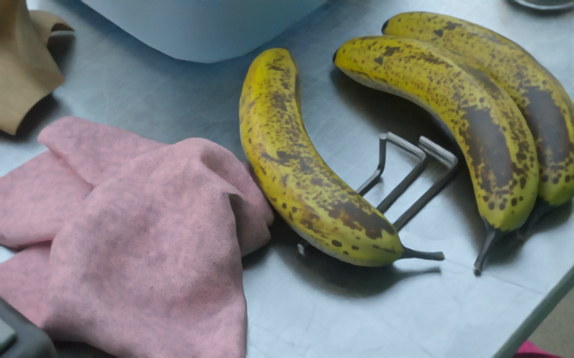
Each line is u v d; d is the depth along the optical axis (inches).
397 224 25.62
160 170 25.07
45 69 27.72
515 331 23.96
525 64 26.73
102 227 23.97
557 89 26.38
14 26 28.74
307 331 24.09
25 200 26.14
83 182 26.39
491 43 27.26
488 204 24.79
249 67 29.13
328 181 24.78
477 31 27.58
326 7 30.50
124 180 25.04
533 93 26.29
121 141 26.97
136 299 23.87
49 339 21.40
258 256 25.36
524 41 29.51
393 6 30.47
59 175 26.46
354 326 24.14
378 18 30.18
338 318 24.28
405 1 30.59
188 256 24.03
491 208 24.74
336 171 26.86
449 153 26.90
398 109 28.08
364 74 27.63
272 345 23.89
